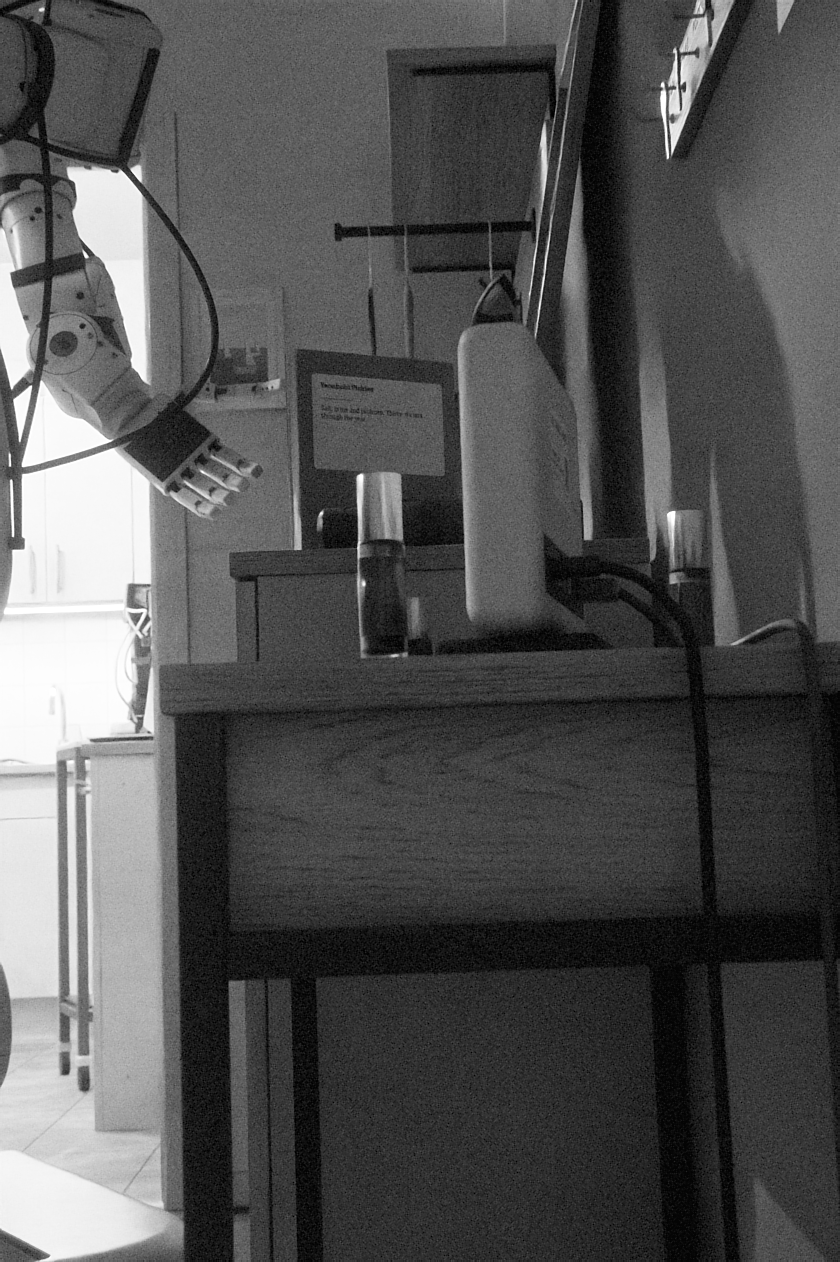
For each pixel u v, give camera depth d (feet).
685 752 2.760
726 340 4.279
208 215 11.904
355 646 5.327
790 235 3.559
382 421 6.499
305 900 2.736
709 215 4.459
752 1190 4.349
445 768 2.756
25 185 6.460
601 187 6.733
